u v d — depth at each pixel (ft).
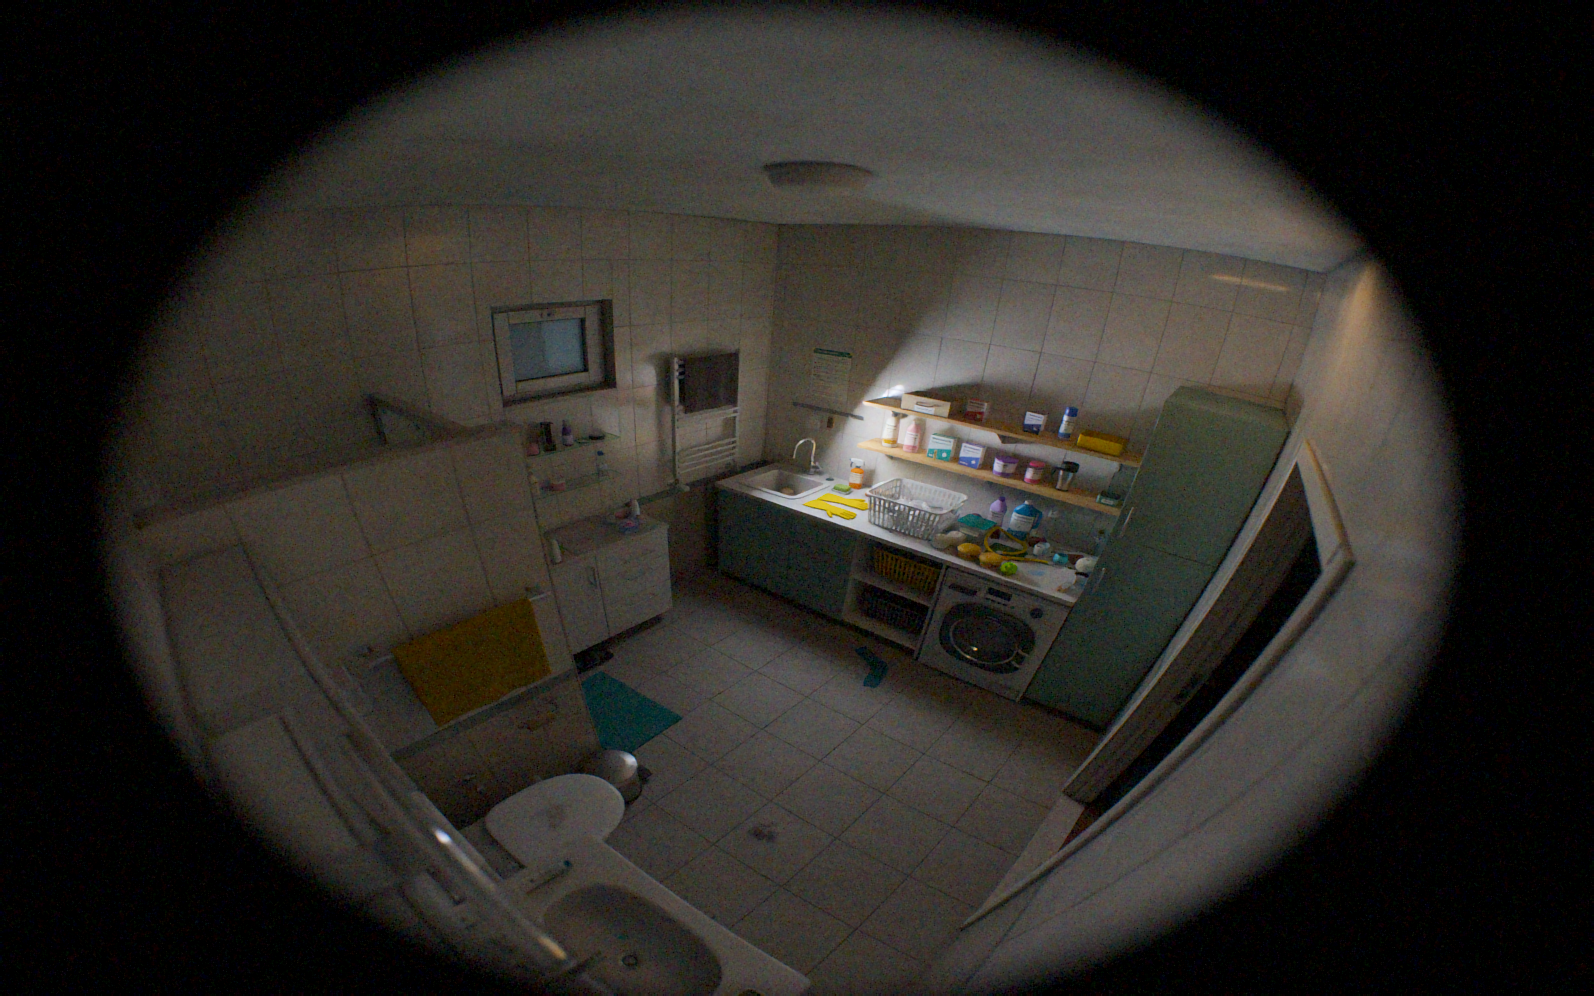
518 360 8.145
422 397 7.025
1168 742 7.199
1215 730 2.730
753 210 7.737
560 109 2.332
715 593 12.366
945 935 5.307
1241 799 1.745
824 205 6.733
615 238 7.976
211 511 3.012
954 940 5.187
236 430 5.382
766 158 3.786
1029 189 4.152
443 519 4.425
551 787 5.939
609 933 3.684
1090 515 9.154
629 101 2.263
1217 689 9.533
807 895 5.910
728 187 5.410
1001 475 9.361
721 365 10.443
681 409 10.674
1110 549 7.312
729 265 9.863
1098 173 3.127
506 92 1.959
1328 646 1.870
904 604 11.562
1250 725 2.234
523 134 2.813
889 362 10.235
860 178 4.116
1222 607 5.151
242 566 2.940
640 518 10.202
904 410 9.761
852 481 11.499
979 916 5.003
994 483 10.020
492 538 4.863
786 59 1.686
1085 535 9.352
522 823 5.396
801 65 1.750
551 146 3.218
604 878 3.888
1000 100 1.965
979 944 3.893
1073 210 4.953
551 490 9.005
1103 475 8.743
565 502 9.625
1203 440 6.020
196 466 5.155
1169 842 2.122
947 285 8.916
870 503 9.866
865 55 1.596
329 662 4.053
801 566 11.198
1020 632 8.541
